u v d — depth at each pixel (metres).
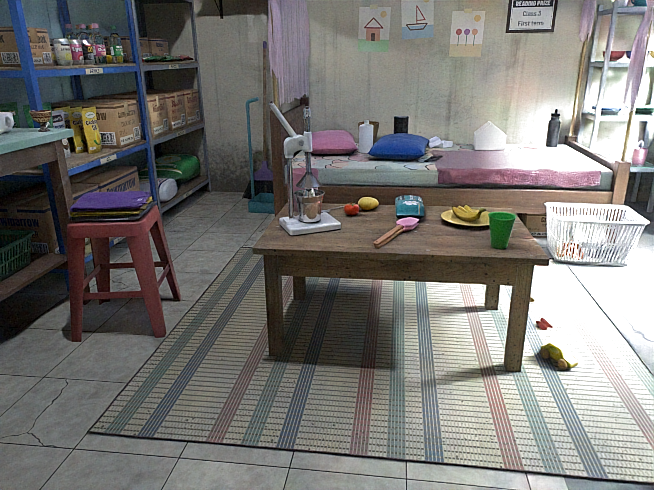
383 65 3.598
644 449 1.396
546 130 3.599
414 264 1.651
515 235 1.754
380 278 1.683
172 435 1.465
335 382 1.684
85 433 1.479
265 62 3.652
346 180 2.954
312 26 3.575
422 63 3.560
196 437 1.456
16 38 2.010
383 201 2.932
